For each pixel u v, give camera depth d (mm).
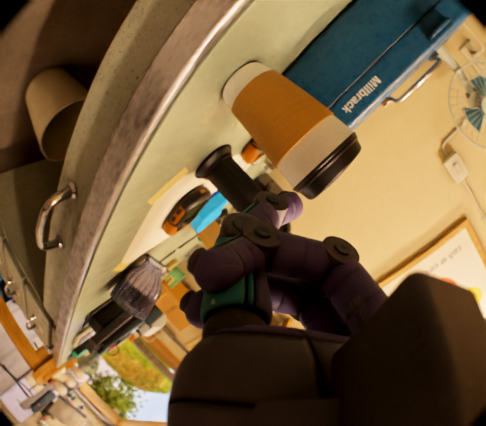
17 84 576
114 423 4314
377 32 189
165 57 151
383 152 743
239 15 130
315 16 181
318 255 68
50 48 581
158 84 160
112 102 200
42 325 619
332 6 179
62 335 474
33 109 609
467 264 703
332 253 69
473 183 630
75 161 249
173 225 387
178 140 221
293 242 68
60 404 1496
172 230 396
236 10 125
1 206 600
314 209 905
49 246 302
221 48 148
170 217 382
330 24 213
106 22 674
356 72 217
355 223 859
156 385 6001
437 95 600
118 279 467
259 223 71
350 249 73
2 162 757
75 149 243
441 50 418
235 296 56
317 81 238
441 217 717
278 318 1127
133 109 175
